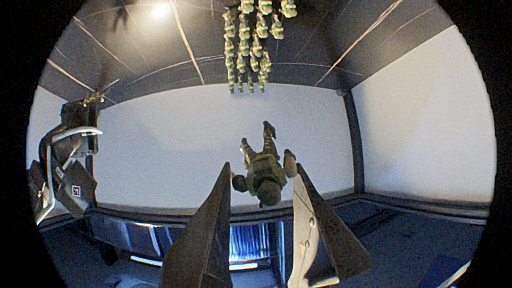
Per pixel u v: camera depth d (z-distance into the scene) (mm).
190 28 241
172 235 2431
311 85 616
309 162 595
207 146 536
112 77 284
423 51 164
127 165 469
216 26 257
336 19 225
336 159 619
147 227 1498
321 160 605
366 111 549
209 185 528
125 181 462
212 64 419
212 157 536
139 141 487
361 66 416
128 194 461
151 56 290
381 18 161
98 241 1254
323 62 432
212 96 549
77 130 73
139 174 479
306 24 263
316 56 401
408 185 347
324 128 618
